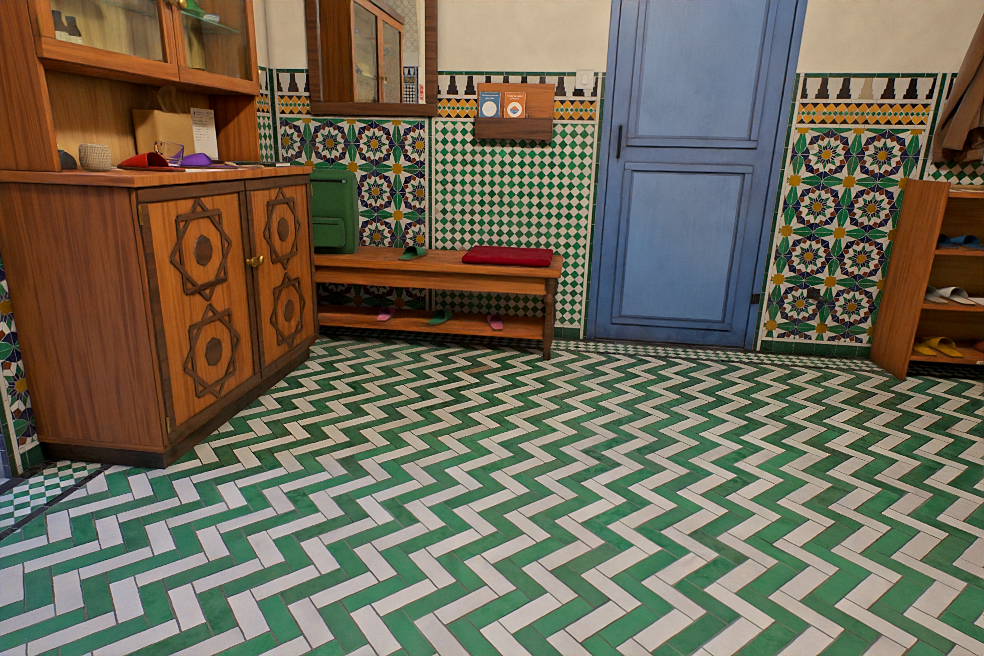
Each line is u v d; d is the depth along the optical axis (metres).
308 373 2.703
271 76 3.150
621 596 1.400
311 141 3.213
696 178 2.999
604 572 1.478
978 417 2.432
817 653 1.259
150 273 1.701
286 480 1.843
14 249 1.726
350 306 3.375
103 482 1.812
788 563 1.531
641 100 2.938
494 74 2.994
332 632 1.277
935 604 1.409
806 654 1.256
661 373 2.816
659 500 1.789
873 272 2.996
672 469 1.965
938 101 2.763
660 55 2.874
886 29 2.718
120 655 1.211
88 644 1.236
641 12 2.828
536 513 1.708
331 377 2.664
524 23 2.916
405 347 3.085
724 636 1.294
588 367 2.868
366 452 2.022
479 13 2.932
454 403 2.426
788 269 3.048
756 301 3.108
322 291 3.435
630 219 3.096
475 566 1.486
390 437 2.130
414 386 2.587
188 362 1.902
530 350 3.089
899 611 1.383
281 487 1.805
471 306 3.335
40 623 1.287
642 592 1.415
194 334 1.929
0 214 1.702
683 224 3.066
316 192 2.951
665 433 2.215
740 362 2.993
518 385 2.628
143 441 1.844
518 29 2.927
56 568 1.450
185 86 2.253
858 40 2.744
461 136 3.096
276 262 2.420
